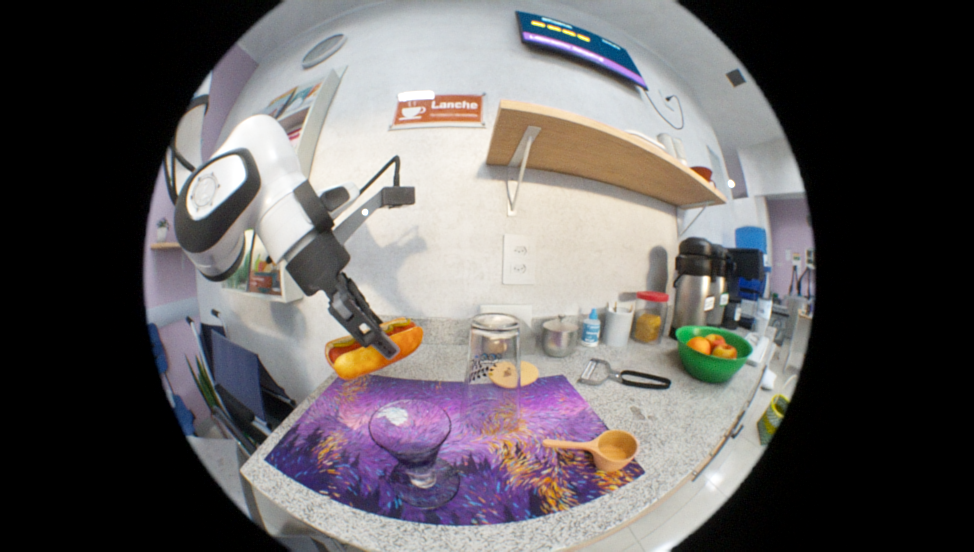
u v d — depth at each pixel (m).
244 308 0.462
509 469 0.157
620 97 0.508
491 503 0.112
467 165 0.498
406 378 0.343
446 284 0.519
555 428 0.219
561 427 0.219
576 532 0.059
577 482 0.123
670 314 0.575
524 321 0.451
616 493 0.090
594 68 0.489
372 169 0.478
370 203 0.214
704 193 0.354
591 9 0.351
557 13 0.434
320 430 0.164
